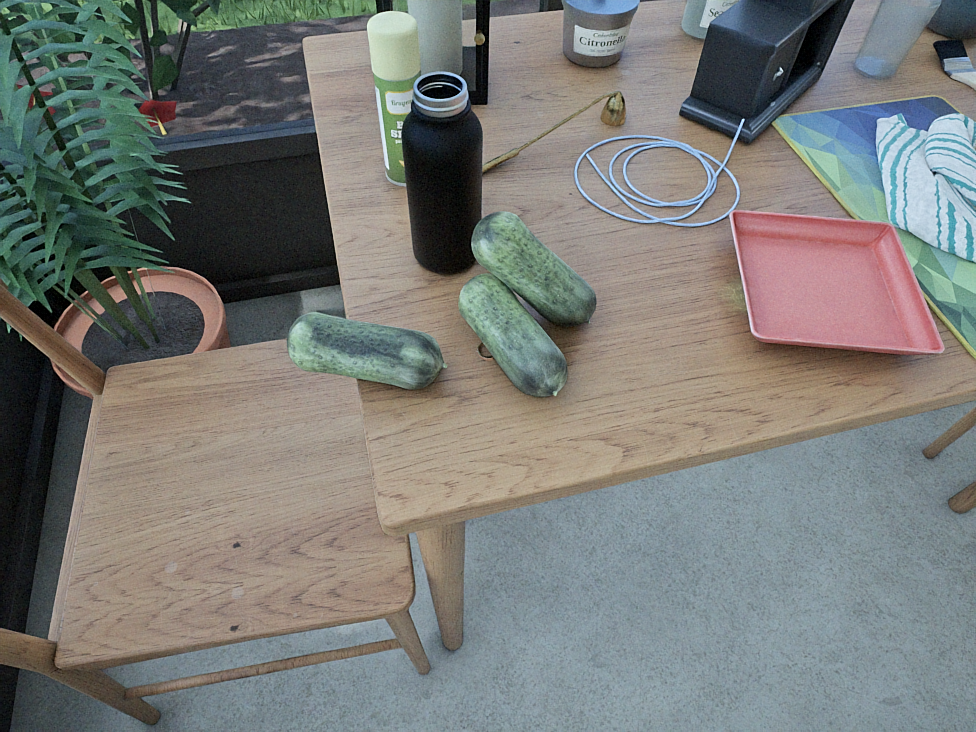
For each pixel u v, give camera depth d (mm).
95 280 995
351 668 1105
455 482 526
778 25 755
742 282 624
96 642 696
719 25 755
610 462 539
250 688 1083
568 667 1112
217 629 707
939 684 1106
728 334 624
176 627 707
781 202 743
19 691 1072
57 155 796
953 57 922
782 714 1075
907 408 583
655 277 668
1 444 1201
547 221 716
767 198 747
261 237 1479
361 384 581
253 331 1540
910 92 890
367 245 688
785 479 1334
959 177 723
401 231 702
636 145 799
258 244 1494
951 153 751
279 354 933
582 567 1217
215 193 1355
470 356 602
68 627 705
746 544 1250
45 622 1138
